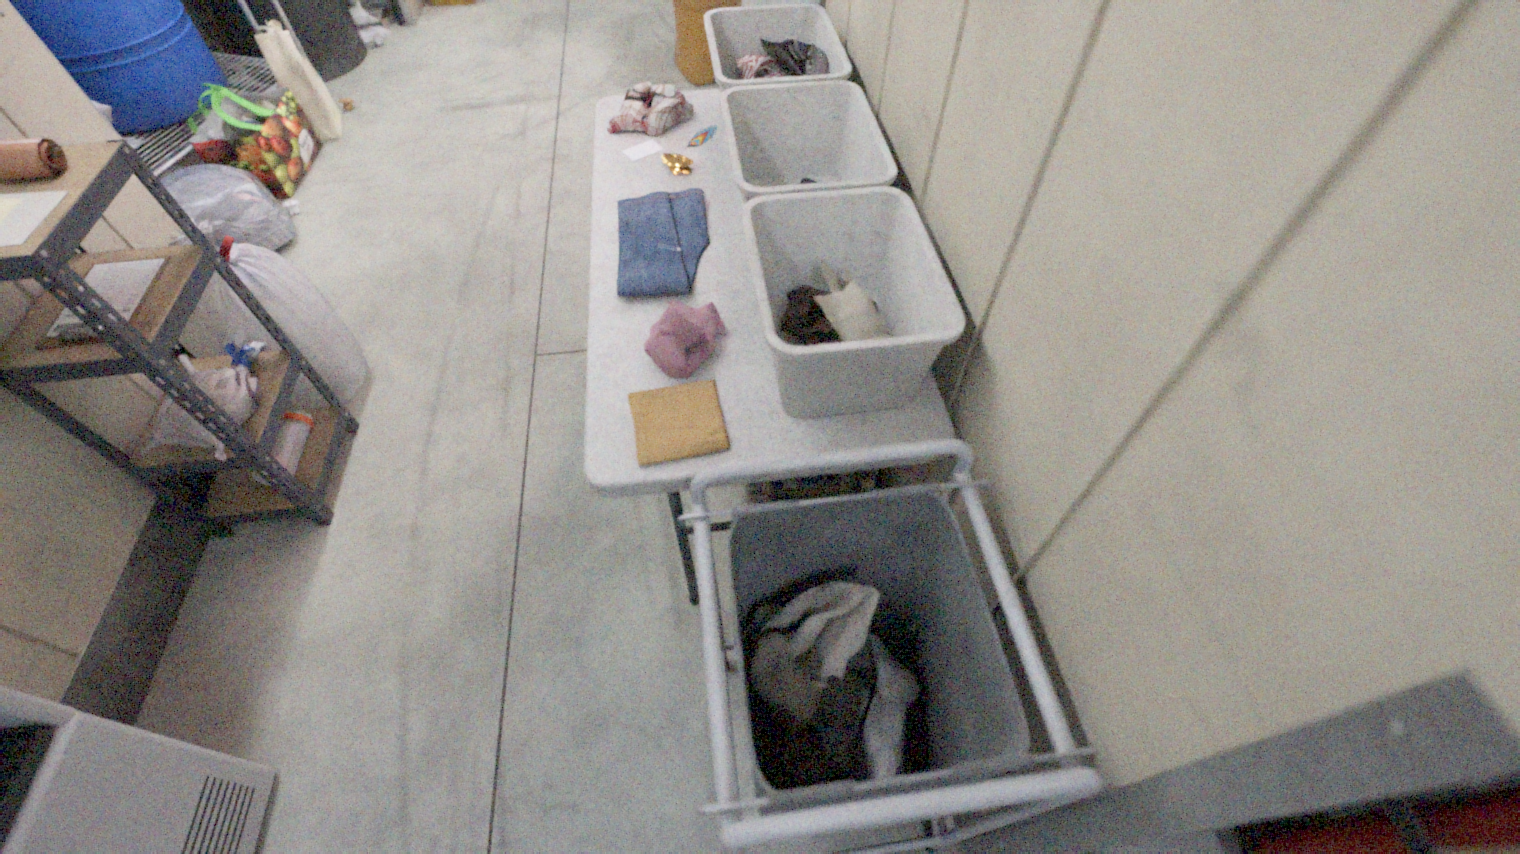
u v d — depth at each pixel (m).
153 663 1.565
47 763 0.962
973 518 0.922
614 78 3.302
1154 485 0.642
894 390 1.051
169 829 1.145
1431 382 0.388
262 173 2.614
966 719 0.956
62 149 1.207
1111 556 0.725
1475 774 0.384
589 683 1.556
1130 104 0.618
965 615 0.926
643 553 1.756
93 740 1.028
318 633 1.627
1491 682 0.374
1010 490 0.955
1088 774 0.667
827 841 1.368
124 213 1.620
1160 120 0.582
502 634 1.626
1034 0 0.758
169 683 1.555
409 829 1.380
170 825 1.148
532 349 2.197
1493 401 0.359
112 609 1.476
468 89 3.235
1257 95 0.483
